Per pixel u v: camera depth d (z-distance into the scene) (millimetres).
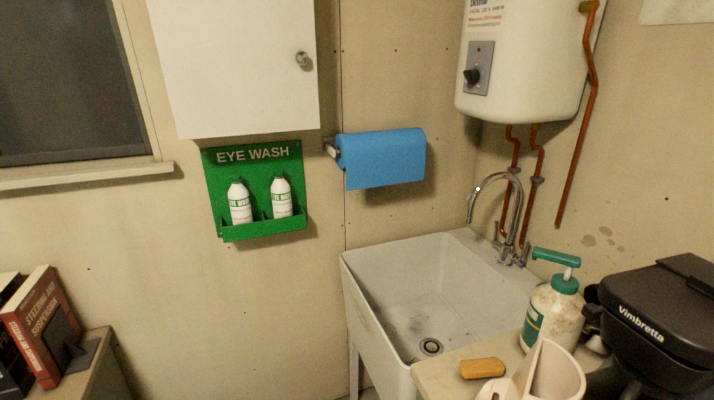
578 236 997
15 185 840
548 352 629
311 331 1433
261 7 782
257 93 852
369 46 1049
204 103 819
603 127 882
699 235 728
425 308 1461
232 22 774
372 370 1133
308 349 1469
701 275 569
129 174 918
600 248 939
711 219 705
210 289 1190
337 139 1058
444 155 1312
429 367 772
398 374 869
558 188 1035
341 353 1551
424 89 1172
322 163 1149
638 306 514
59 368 927
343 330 1497
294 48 840
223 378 1368
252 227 1060
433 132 1253
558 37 797
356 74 1069
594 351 798
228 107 841
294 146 1085
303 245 1251
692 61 695
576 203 987
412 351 1256
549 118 896
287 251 1238
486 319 1253
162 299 1142
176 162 989
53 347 909
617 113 845
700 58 683
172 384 1294
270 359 1416
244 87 836
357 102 1107
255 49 812
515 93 845
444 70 1169
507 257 1193
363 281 1375
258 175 1081
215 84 811
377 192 1272
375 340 1015
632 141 823
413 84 1150
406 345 1281
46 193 907
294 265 1272
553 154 1033
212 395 1384
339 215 1254
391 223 1353
